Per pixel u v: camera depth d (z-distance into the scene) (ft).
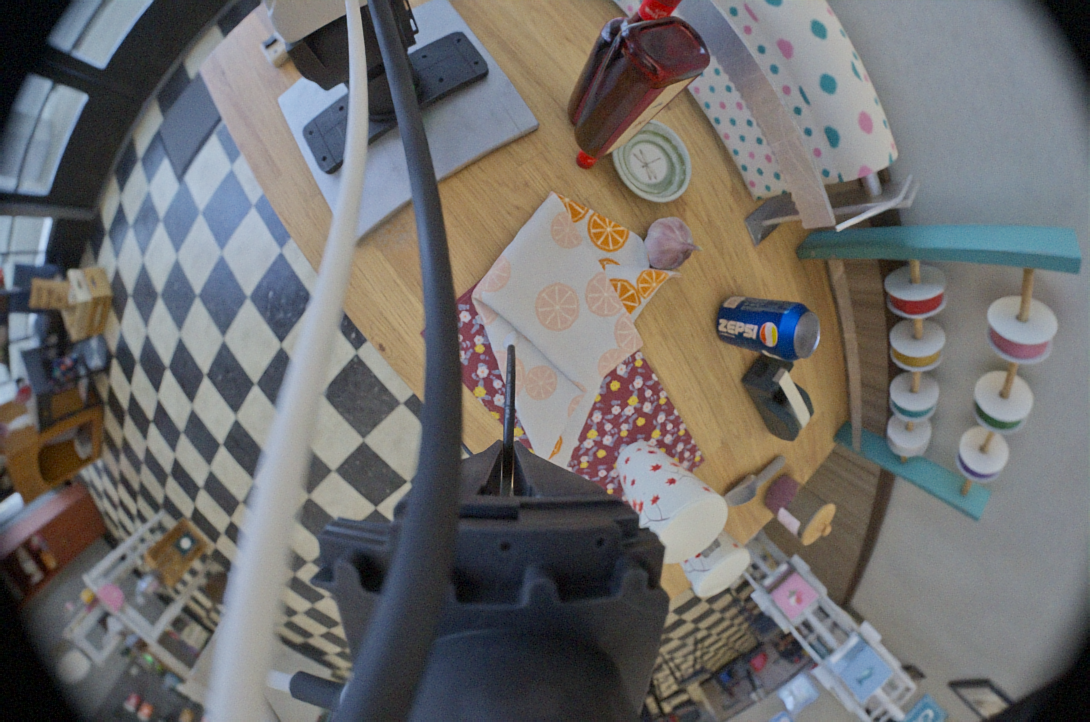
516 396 0.951
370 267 0.808
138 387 2.402
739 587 7.501
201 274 2.559
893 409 0.940
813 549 3.500
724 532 1.013
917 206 0.554
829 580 3.375
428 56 0.602
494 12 0.633
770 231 1.040
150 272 2.138
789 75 0.456
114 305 1.858
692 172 0.929
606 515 0.202
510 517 0.209
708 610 7.484
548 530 0.171
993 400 0.388
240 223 2.604
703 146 0.909
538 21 0.673
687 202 0.955
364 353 3.535
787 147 0.524
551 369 0.991
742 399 1.235
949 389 0.709
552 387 1.006
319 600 4.417
